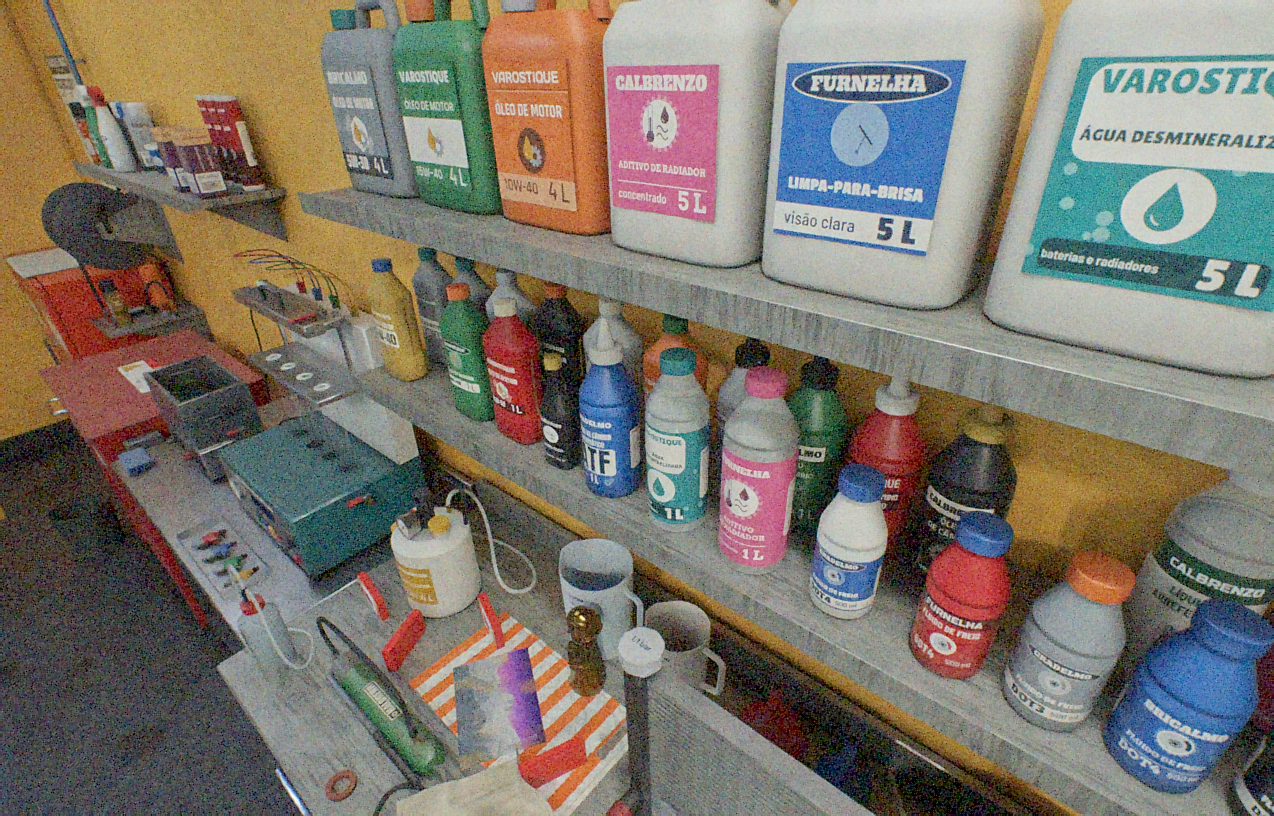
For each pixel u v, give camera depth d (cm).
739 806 76.1
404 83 89.2
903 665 64.1
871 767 102.4
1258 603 52.0
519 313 107.4
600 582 129.4
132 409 212.4
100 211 254.3
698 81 57.3
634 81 61.9
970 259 52.0
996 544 54.9
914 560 72.9
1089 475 66.9
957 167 46.9
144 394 222.0
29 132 321.4
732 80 55.9
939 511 67.3
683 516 81.0
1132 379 41.6
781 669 110.0
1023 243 45.9
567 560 123.5
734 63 55.2
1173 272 40.5
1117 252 42.0
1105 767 54.6
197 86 186.4
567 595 115.9
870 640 66.9
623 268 64.1
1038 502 71.7
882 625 68.6
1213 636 46.4
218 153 175.1
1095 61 38.9
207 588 146.0
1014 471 64.6
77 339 281.4
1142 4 36.7
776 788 68.9
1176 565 54.6
